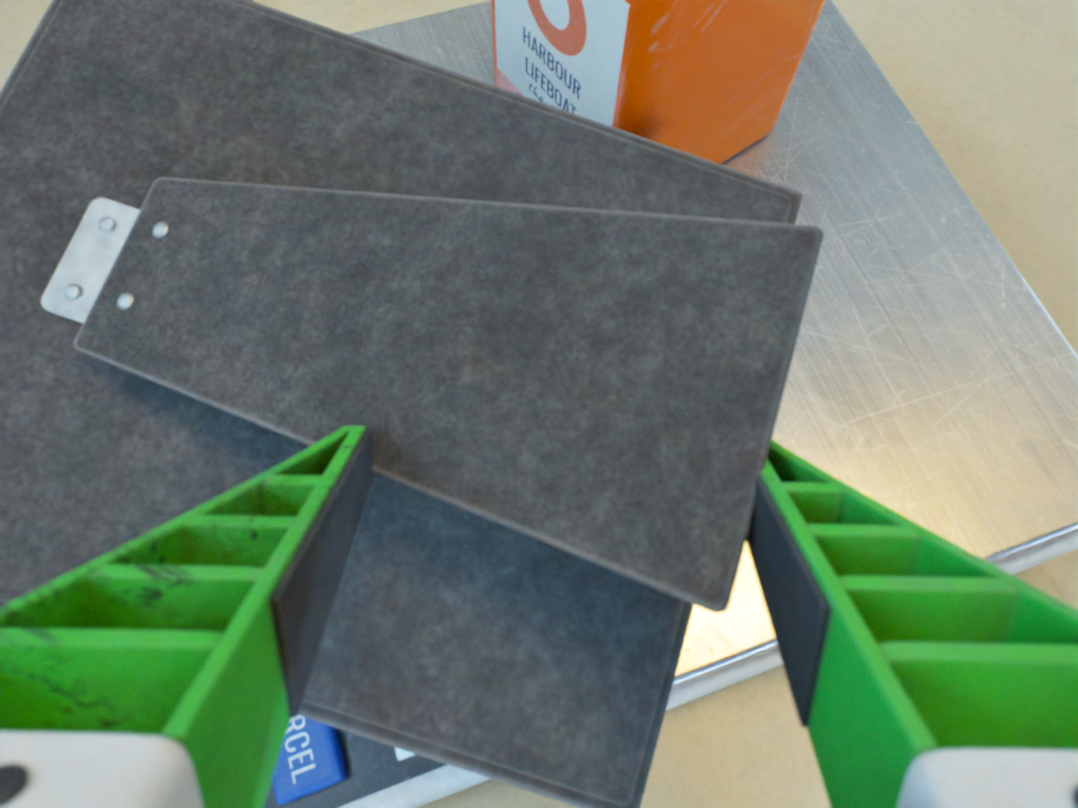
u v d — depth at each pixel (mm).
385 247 165
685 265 147
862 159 300
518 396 146
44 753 74
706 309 143
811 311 273
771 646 229
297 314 165
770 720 304
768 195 212
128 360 172
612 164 209
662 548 131
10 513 176
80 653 89
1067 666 88
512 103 211
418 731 174
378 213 168
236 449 183
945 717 91
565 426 142
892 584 101
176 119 200
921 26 453
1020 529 244
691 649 228
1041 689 89
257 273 171
